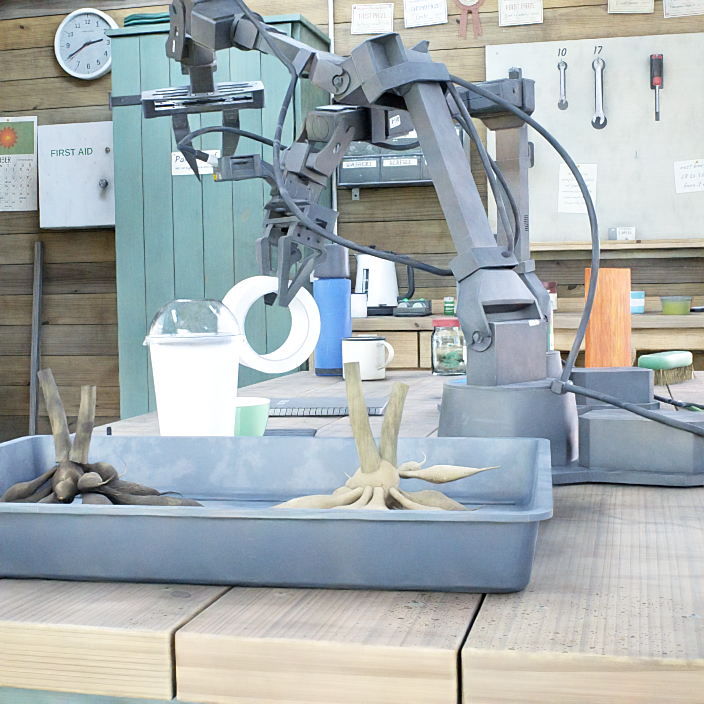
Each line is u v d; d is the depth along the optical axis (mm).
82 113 4253
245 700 577
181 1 1320
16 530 684
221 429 1032
